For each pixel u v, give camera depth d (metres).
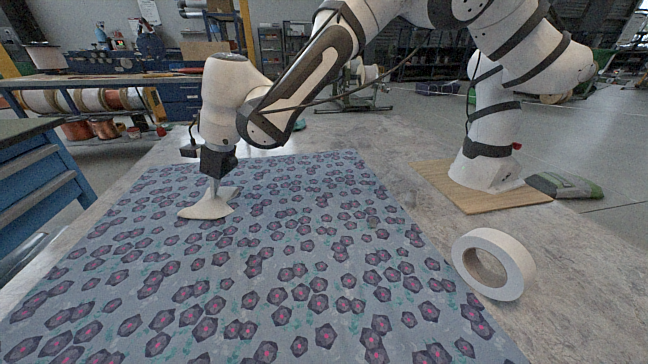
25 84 1.801
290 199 0.638
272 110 0.364
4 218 0.734
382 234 0.525
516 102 0.584
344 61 0.375
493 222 0.565
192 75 2.070
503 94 0.600
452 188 0.680
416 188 0.693
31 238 1.059
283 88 0.367
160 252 0.475
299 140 1.022
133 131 2.238
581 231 0.540
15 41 5.147
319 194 0.660
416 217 0.578
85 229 0.532
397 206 0.615
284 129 0.400
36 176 0.870
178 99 2.095
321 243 0.500
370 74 3.678
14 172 0.775
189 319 0.361
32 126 0.860
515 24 0.434
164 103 2.087
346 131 1.130
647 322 0.364
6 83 1.773
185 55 2.434
